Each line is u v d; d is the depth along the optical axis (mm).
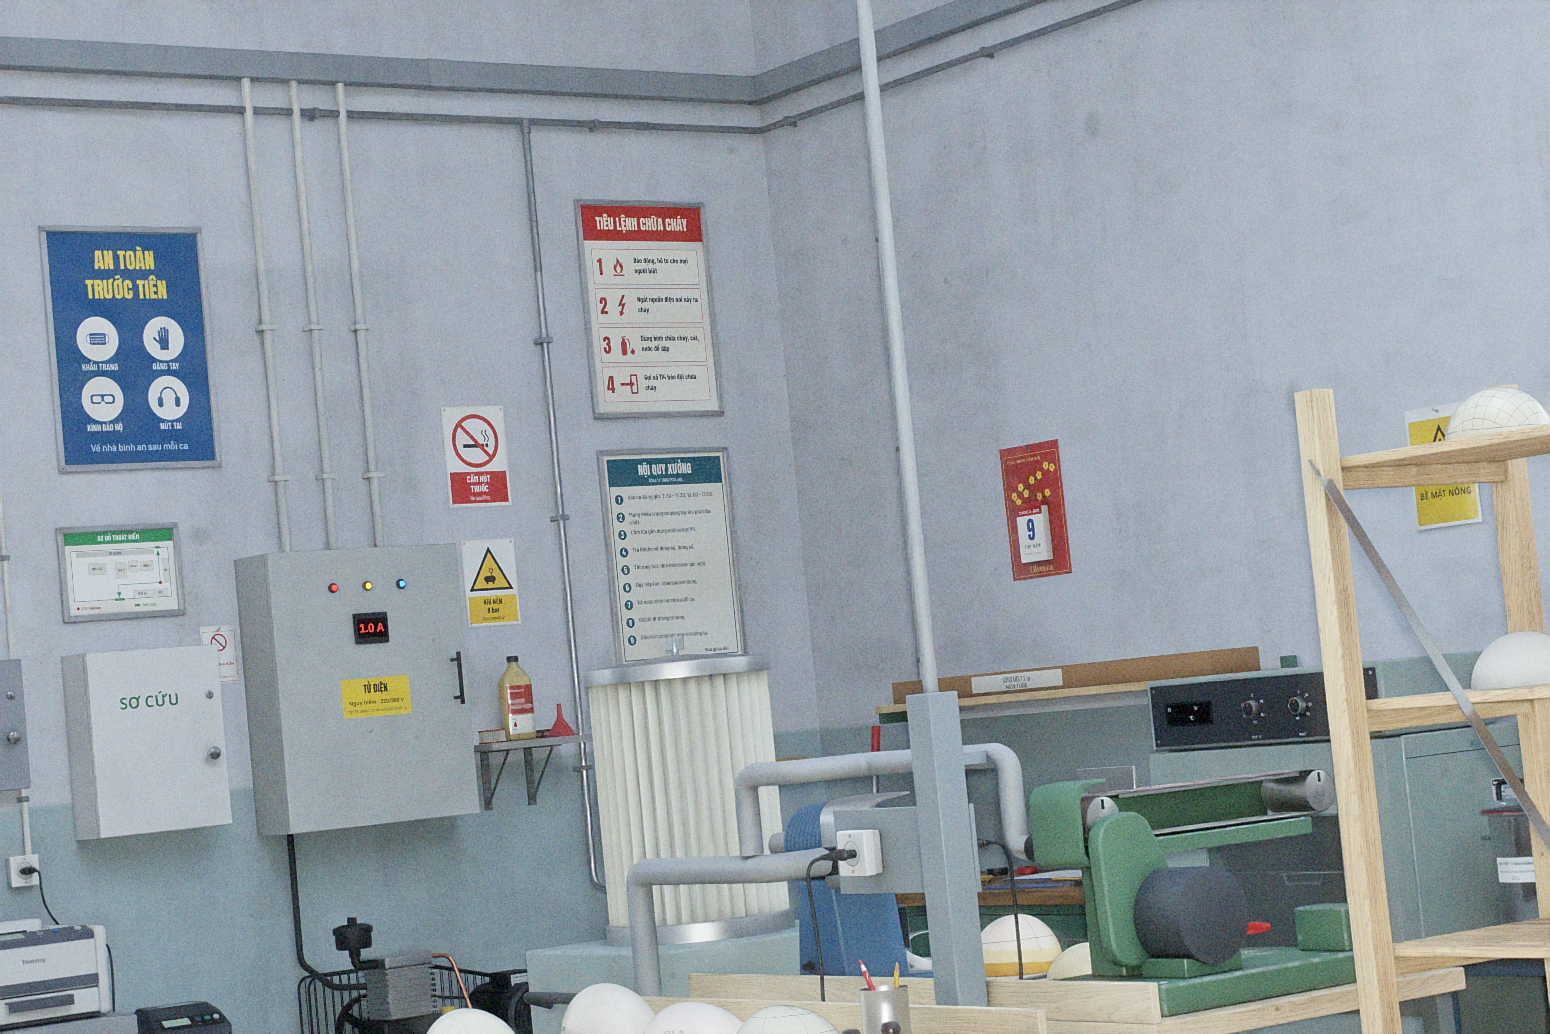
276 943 8164
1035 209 8400
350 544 8414
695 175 9214
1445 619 7304
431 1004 8053
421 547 8323
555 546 8794
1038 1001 4882
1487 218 7156
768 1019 4908
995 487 8579
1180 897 4797
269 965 8146
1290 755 6772
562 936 8673
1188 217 7933
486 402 8711
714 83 9221
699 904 5890
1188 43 7908
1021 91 8426
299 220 8427
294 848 8182
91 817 7783
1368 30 7422
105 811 7761
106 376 8043
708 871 5443
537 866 8650
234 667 8169
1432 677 6662
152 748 7852
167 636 8075
